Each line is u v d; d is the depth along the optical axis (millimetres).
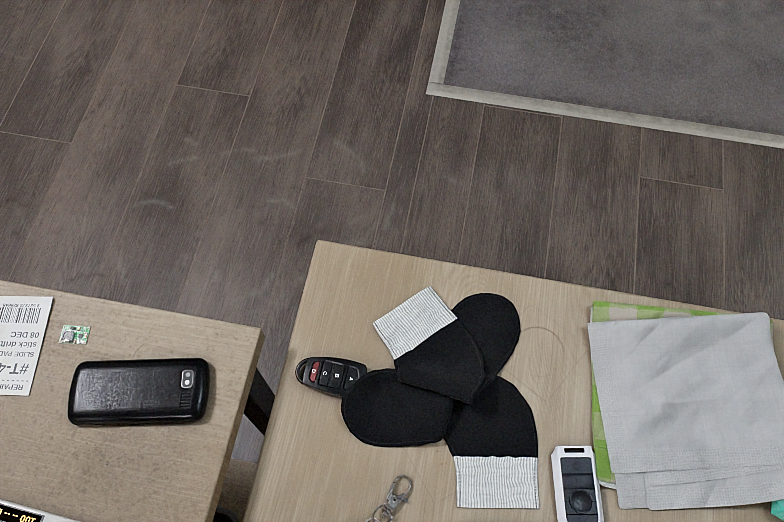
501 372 671
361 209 1592
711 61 1769
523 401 657
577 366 673
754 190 1607
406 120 1696
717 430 634
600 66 1764
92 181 1627
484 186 1616
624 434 635
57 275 1525
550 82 1743
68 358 638
